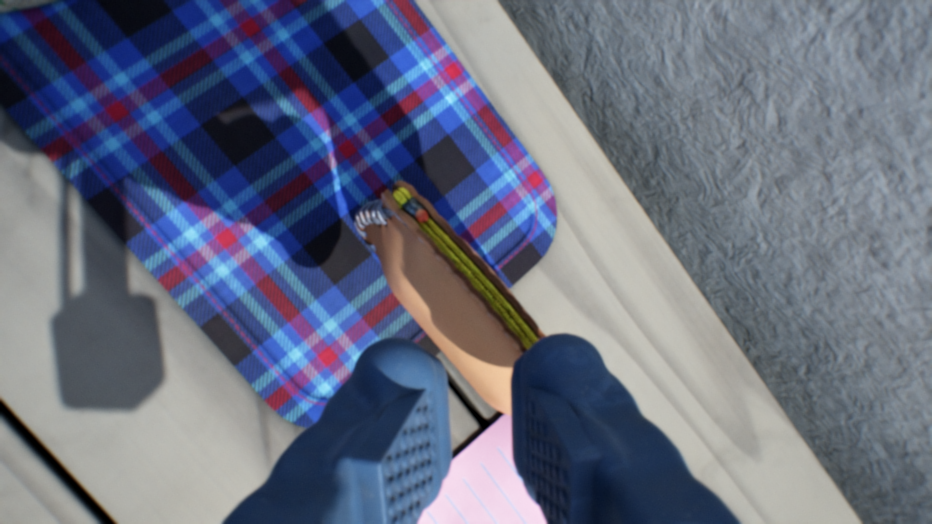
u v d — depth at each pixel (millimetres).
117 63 207
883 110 200
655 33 250
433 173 240
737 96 239
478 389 205
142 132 208
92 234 204
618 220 268
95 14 206
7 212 197
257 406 216
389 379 133
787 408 346
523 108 257
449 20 250
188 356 211
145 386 206
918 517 319
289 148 223
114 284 205
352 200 229
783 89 222
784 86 221
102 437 201
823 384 309
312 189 225
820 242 254
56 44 202
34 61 200
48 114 200
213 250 213
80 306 202
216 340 211
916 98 190
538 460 131
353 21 234
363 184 231
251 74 221
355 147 231
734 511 276
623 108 292
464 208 243
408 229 173
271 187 220
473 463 237
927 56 181
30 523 193
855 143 215
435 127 241
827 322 280
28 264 198
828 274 261
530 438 135
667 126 278
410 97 239
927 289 230
